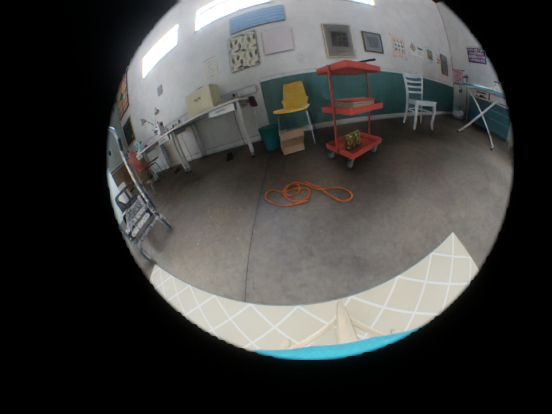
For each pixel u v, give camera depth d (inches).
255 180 41.50
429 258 10.75
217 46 47.78
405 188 26.93
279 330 5.86
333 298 10.80
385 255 15.06
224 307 7.57
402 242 15.93
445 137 45.92
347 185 32.90
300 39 56.58
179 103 57.31
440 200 19.69
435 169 29.10
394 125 71.17
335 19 50.83
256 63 58.82
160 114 54.44
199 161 71.03
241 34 47.27
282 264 16.94
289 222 25.31
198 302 6.18
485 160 20.39
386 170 34.99
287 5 42.31
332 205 27.88
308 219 25.45
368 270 13.71
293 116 78.27
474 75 38.67
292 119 79.04
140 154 39.78
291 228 23.87
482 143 30.07
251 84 65.25
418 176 29.08
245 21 42.90
